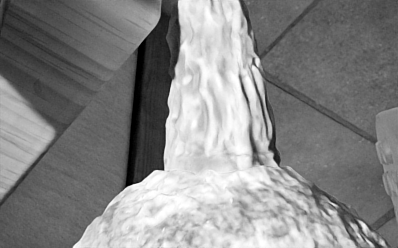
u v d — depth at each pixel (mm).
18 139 237
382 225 1451
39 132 235
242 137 95
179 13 99
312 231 89
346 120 1282
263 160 97
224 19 97
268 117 98
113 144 902
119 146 907
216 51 97
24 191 777
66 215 792
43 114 230
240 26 98
